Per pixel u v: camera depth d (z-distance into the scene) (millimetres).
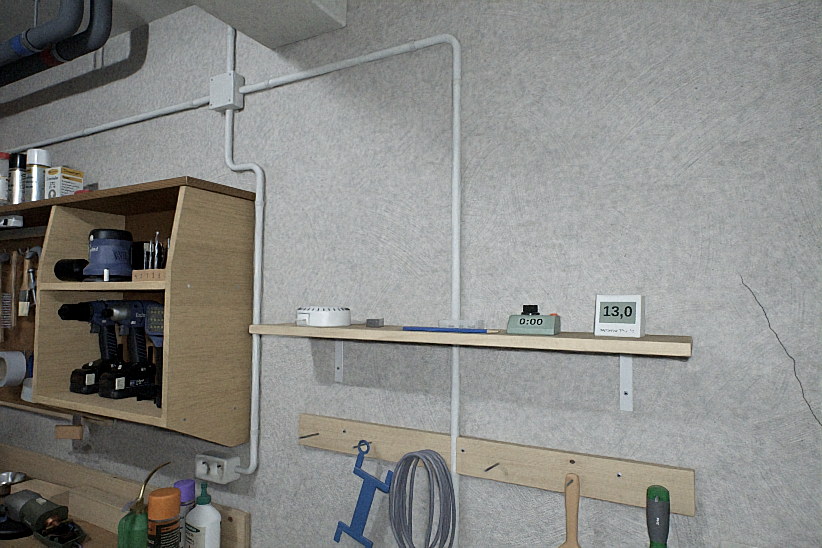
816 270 760
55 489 1566
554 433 932
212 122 1406
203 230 1177
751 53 811
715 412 814
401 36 1125
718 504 807
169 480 1430
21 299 1725
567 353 927
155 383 1458
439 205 1063
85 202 1349
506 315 985
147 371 1361
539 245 960
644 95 883
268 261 1286
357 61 1158
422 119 1091
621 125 899
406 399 1081
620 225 893
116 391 1291
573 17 947
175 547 1135
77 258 1437
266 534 1252
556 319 832
